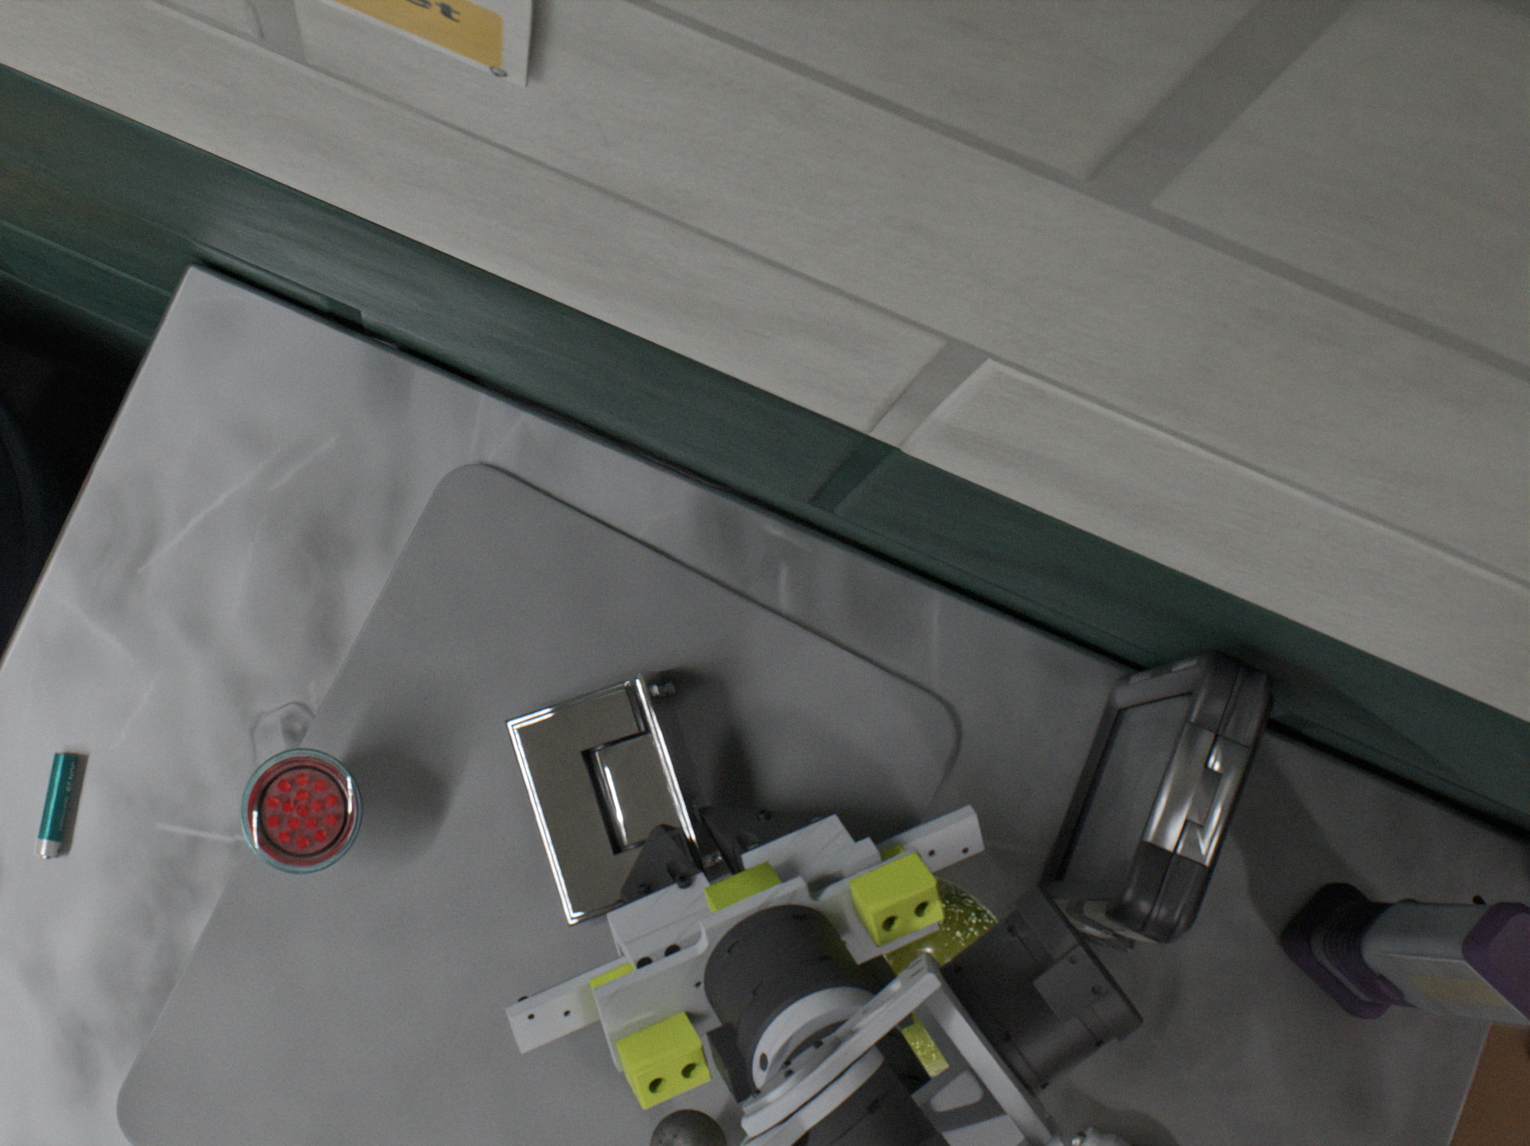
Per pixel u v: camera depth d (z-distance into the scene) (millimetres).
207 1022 1399
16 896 1415
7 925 1412
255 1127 1389
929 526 1336
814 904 1297
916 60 727
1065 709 1443
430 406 1472
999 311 924
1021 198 801
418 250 1229
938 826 1332
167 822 1424
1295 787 1436
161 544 1454
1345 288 757
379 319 1449
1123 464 1050
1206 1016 1411
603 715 1405
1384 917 1305
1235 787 1241
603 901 1391
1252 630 1244
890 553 1460
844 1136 1111
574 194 1015
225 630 1445
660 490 1464
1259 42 625
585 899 1393
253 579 1451
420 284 1298
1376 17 585
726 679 1439
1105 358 923
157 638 1444
